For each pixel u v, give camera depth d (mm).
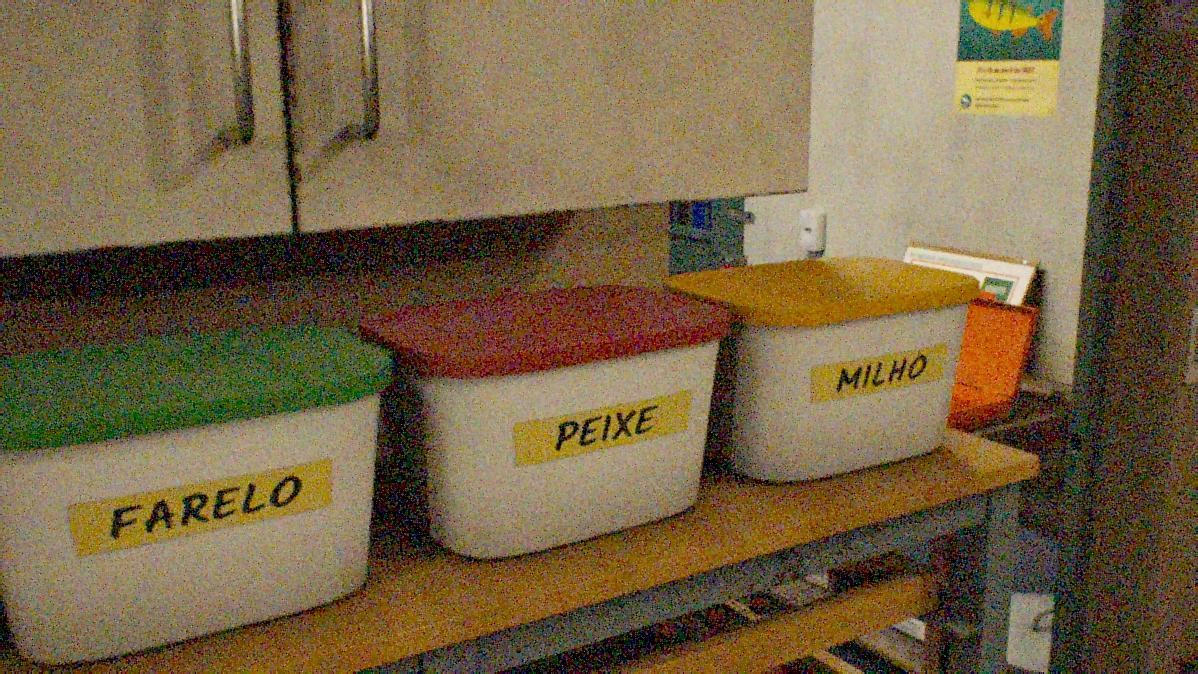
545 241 1148
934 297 753
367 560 637
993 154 3057
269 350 604
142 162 651
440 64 734
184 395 522
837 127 3525
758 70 869
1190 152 1725
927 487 742
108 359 588
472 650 591
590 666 960
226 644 545
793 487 742
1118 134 1789
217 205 677
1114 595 1929
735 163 874
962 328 790
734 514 698
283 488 549
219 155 673
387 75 717
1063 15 2832
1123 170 1812
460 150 753
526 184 783
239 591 551
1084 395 1877
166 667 524
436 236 1085
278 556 557
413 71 726
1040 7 2882
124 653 531
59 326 926
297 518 557
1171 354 1791
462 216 762
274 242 1005
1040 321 2999
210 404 517
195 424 515
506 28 754
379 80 715
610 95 805
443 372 593
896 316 745
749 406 735
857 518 710
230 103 671
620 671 697
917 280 785
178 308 972
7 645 546
